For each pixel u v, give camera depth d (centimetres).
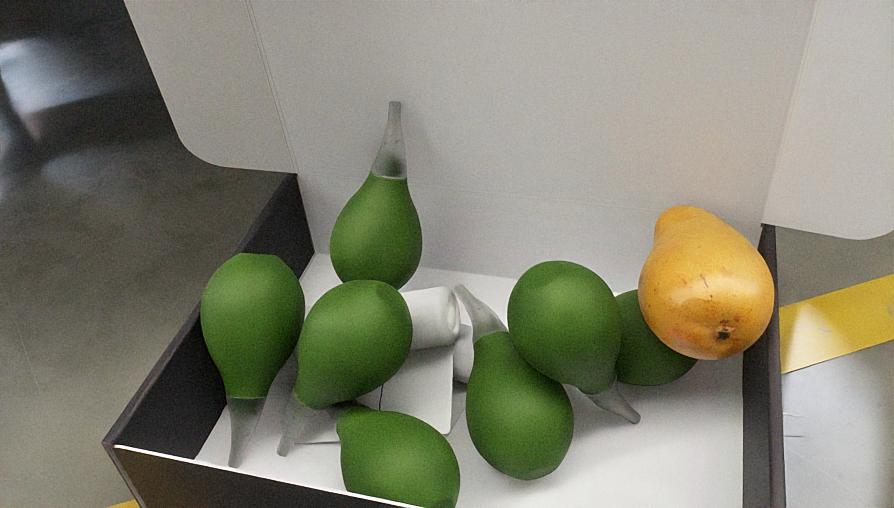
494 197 54.3
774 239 48.8
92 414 52.5
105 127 79.5
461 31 45.9
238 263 46.1
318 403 46.0
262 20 48.9
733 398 49.5
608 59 44.7
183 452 47.8
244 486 40.3
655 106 46.0
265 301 45.1
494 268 58.7
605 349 41.9
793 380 50.4
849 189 44.7
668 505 44.5
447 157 52.8
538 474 44.3
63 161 75.4
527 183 52.6
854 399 49.0
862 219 45.3
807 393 49.6
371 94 50.8
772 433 38.6
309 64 50.4
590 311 41.0
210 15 48.7
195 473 40.8
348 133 53.6
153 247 64.9
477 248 57.8
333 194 58.0
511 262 57.8
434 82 48.9
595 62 45.0
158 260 63.6
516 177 52.5
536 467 43.3
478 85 48.2
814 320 53.9
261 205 68.0
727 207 49.8
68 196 71.1
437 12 45.4
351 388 43.7
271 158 56.5
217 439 50.1
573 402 50.2
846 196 45.0
